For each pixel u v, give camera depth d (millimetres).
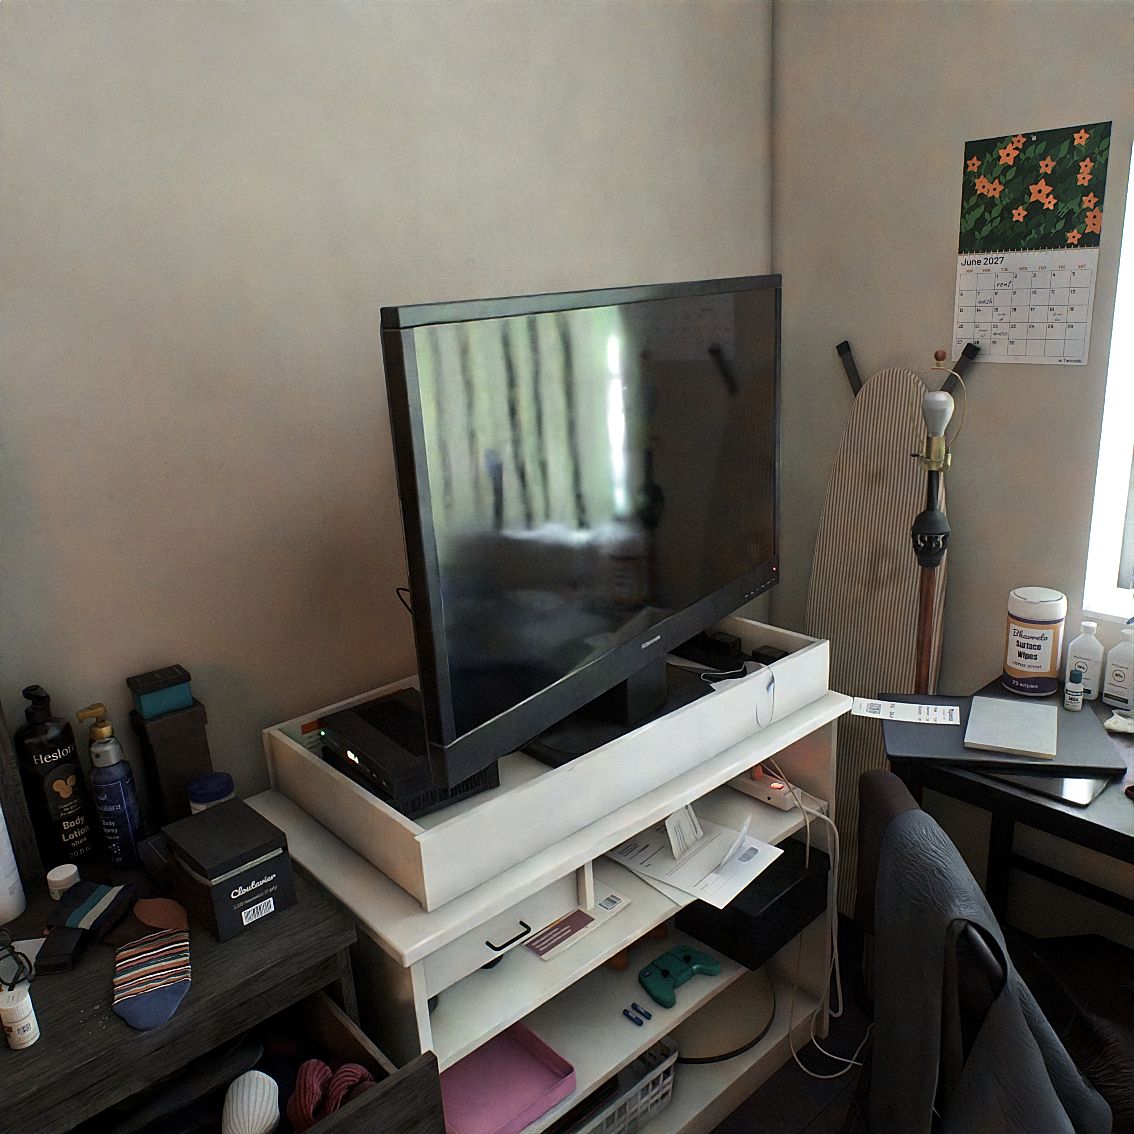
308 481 1665
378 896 1375
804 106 2213
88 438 1418
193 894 1287
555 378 1443
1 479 1353
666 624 1799
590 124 1928
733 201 2250
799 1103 1988
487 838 1378
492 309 1311
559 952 1579
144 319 1439
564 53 1854
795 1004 2117
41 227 1328
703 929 1926
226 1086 1251
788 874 1925
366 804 1413
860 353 2258
